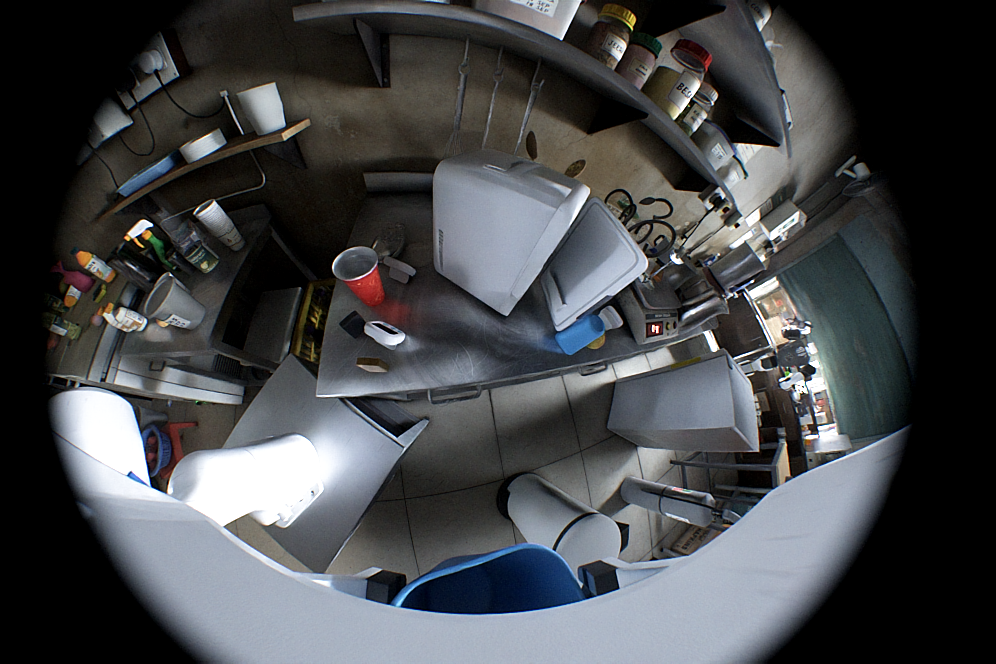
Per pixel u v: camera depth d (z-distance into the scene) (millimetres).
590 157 511
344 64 193
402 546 663
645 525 875
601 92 293
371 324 282
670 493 685
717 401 560
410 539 691
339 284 357
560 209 175
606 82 201
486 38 171
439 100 331
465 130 418
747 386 579
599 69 170
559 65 220
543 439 1082
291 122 248
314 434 304
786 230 608
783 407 850
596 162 528
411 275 383
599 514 468
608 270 246
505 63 260
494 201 198
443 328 366
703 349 1985
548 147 483
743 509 607
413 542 686
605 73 175
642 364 1539
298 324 580
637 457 1126
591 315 336
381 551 623
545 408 1176
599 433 1165
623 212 315
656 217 258
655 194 642
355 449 316
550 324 427
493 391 1159
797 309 900
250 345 573
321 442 302
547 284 391
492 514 834
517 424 1096
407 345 336
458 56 238
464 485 884
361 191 521
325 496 257
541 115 389
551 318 436
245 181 321
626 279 217
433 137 422
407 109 336
